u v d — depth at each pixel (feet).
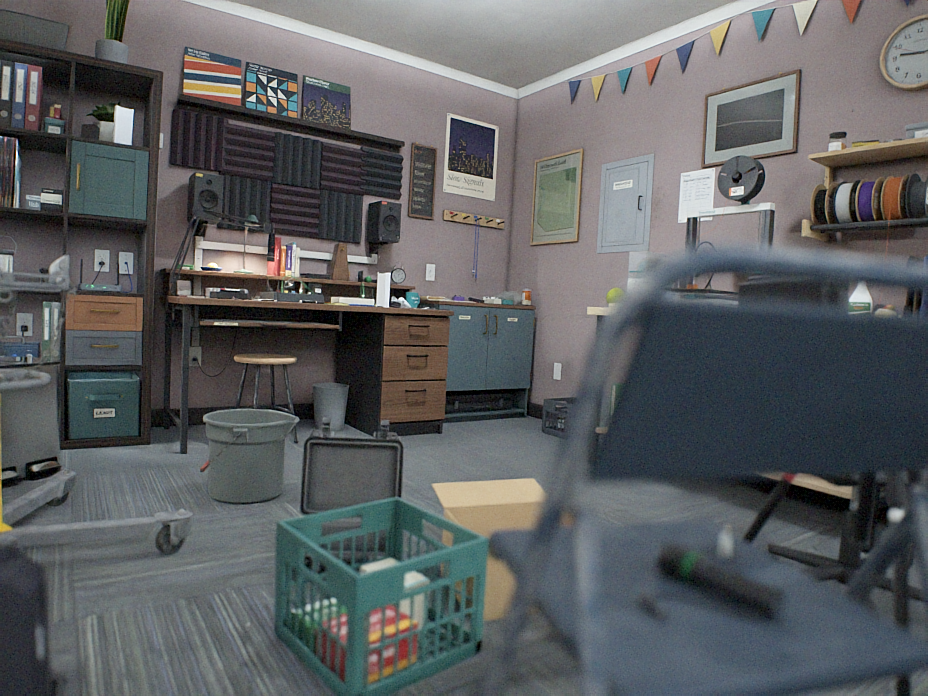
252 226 10.417
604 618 1.853
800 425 1.515
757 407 1.446
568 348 13.271
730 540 2.353
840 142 8.102
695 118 10.602
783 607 1.960
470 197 14.273
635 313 1.254
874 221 7.602
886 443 1.634
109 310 8.922
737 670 1.585
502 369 13.425
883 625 1.842
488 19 11.065
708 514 7.594
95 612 4.383
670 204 11.057
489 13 10.829
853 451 1.620
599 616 1.507
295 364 12.203
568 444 1.434
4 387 4.589
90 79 9.165
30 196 9.081
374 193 12.785
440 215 13.848
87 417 8.977
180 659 3.899
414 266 13.574
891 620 4.876
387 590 3.585
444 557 3.879
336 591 3.607
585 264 12.868
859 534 3.342
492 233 14.723
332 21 11.445
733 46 9.956
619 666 1.592
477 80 14.012
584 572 1.522
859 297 7.378
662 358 1.304
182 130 10.573
